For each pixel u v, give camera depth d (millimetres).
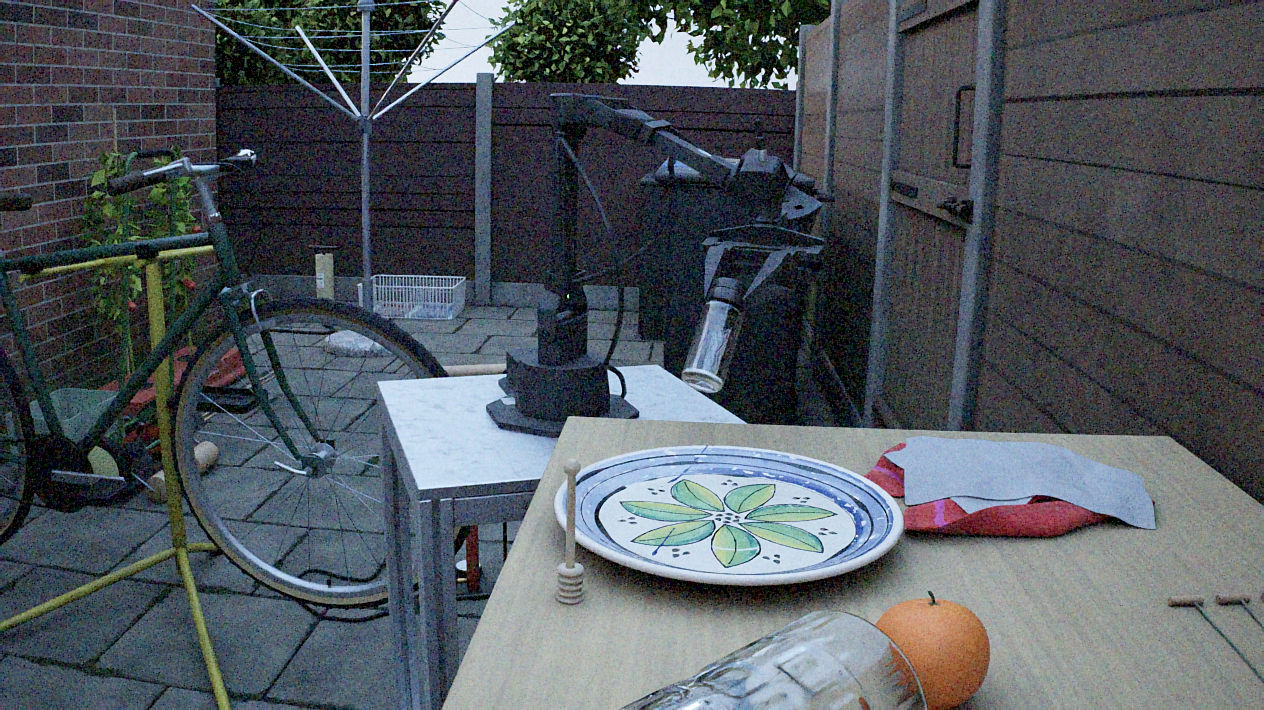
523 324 5756
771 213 1129
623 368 1668
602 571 760
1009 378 1867
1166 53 1193
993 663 623
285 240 6290
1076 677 599
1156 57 1224
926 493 902
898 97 2967
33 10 3141
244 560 2049
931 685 540
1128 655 622
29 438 2018
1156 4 1214
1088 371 1470
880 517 820
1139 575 746
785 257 1067
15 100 3106
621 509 854
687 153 1231
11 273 3170
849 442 1089
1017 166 1848
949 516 865
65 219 3495
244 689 1957
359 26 6275
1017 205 1847
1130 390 1309
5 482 2971
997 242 1974
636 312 6206
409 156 6117
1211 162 1080
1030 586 735
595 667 620
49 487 2001
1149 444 1088
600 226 6138
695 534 805
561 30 6475
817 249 1082
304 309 1894
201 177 1849
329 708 1916
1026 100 1790
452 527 1125
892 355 3012
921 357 2625
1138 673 598
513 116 6021
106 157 3484
